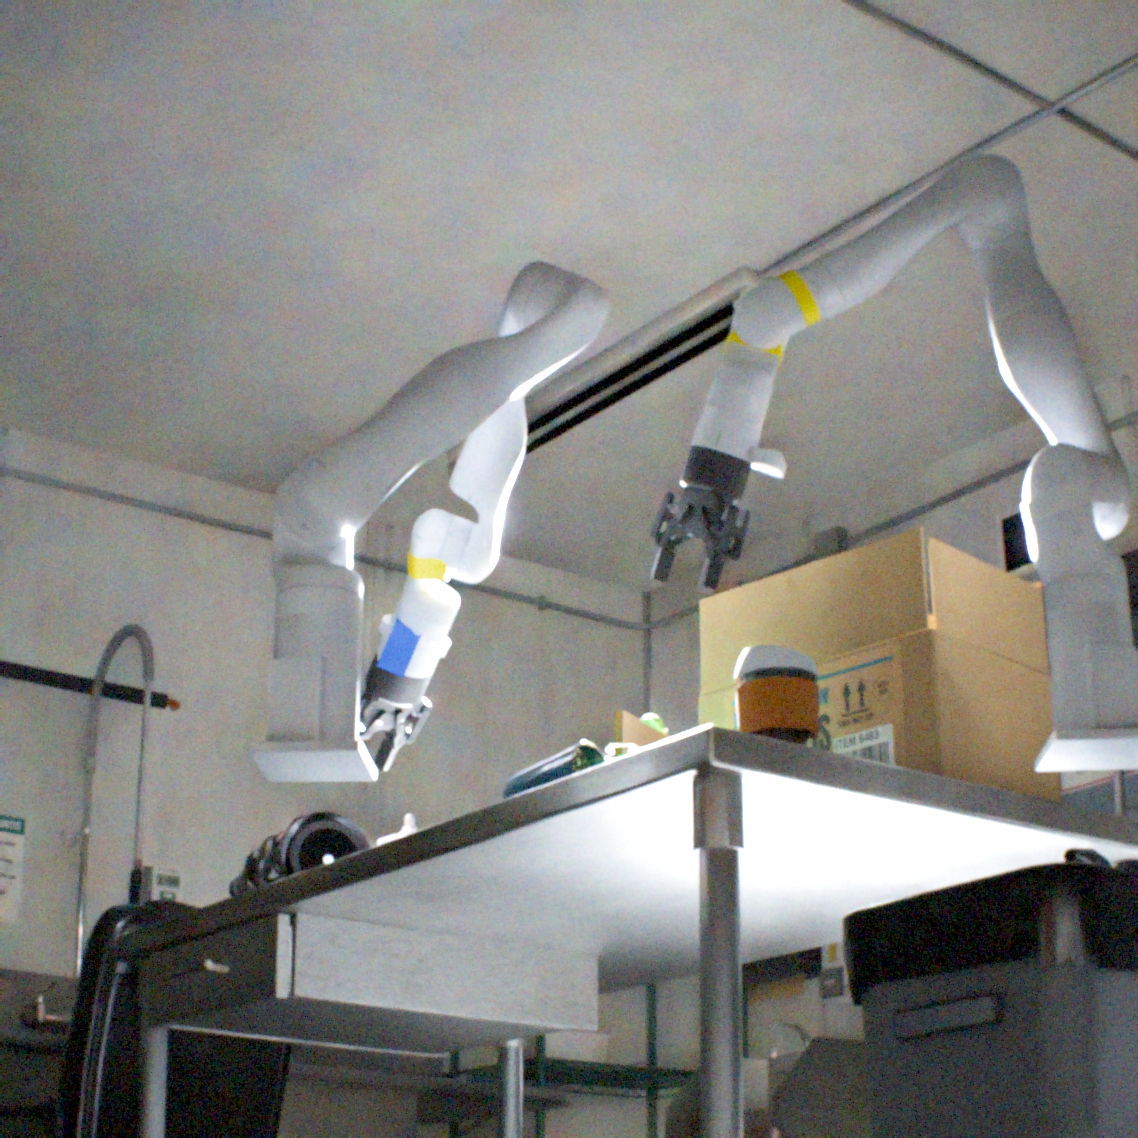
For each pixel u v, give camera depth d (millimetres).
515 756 5967
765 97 3798
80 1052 3480
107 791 5170
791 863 2312
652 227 4287
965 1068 1733
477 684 5953
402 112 3867
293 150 3996
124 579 5356
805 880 2399
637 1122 5884
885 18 3501
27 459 5271
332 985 2605
